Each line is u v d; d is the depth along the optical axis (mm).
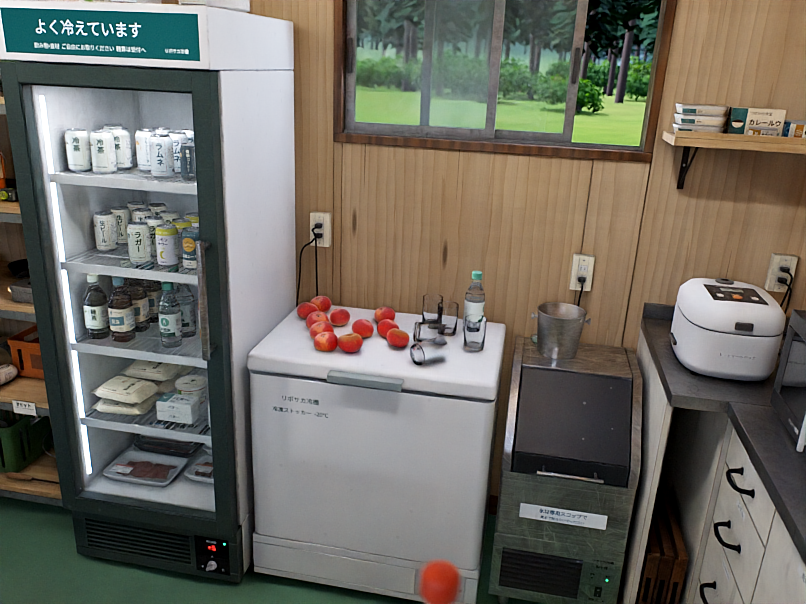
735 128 2054
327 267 2551
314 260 2552
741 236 2233
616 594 2159
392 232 2459
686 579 2066
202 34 1698
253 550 2296
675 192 2230
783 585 1371
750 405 1758
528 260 2395
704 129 2034
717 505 1844
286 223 2374
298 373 2041
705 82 2111
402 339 2116
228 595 2280
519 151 2270
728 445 1856
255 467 2188
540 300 2432
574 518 2101
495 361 2077
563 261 2372
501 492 2123
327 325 2166
